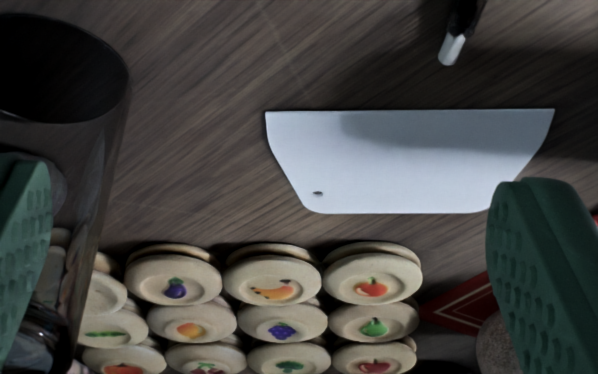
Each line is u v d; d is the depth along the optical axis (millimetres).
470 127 488
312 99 474
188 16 424
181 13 422
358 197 547
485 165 517
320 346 714
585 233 123
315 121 485
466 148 504
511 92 467
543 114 478
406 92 468
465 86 463
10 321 117
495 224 140
